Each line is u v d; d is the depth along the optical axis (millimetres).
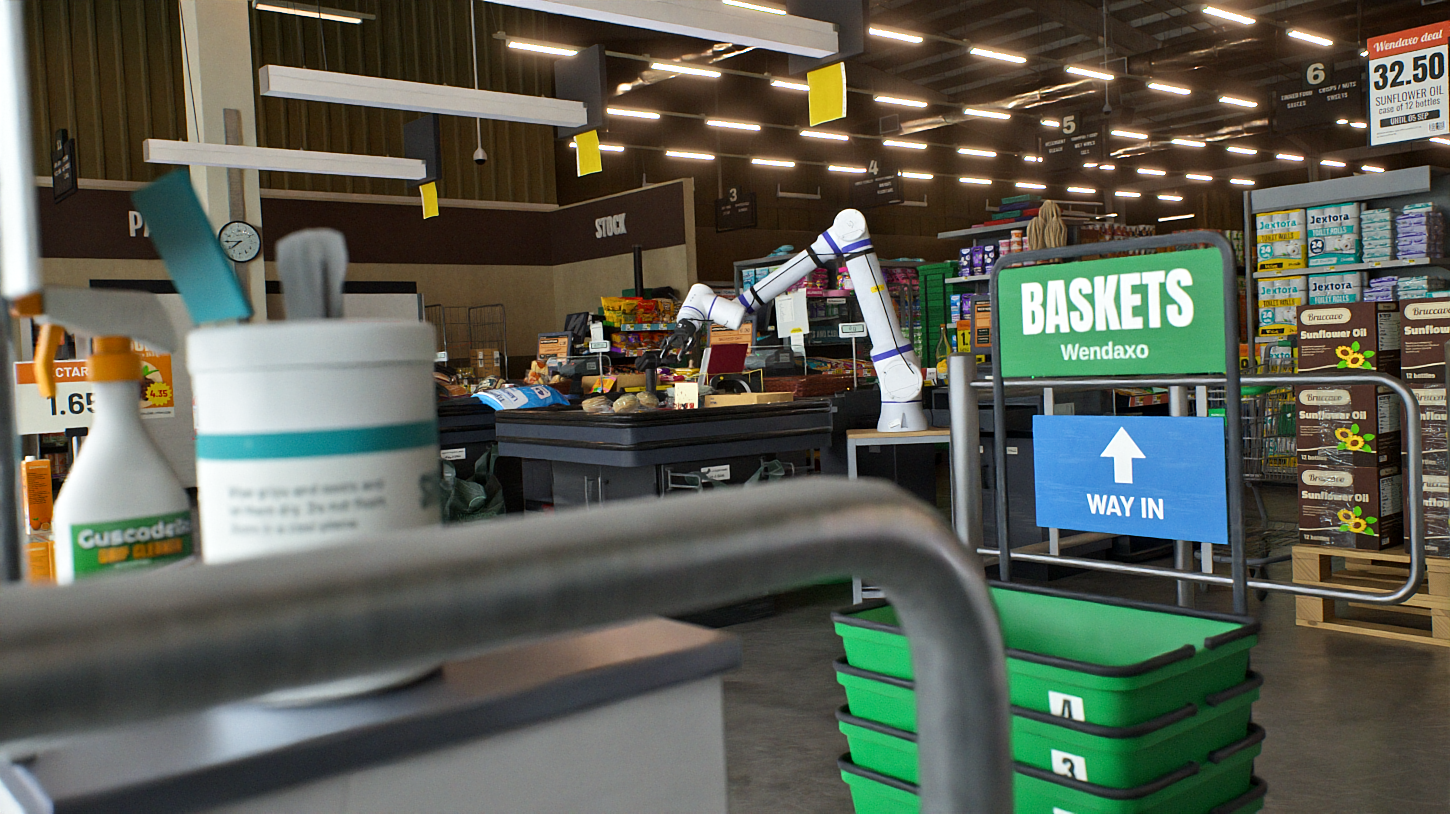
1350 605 4634
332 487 588
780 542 447
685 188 14287
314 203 14466
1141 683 1234
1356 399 4190
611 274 15523
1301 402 4334
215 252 569
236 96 10553
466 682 620
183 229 587
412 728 567
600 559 397
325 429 586
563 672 630
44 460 3683
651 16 4615
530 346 16372
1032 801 1318
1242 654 1380
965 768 525
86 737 312
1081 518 2927
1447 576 3974
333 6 14718
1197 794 1318
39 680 294
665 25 4713
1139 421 2792
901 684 1440
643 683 652
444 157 15627
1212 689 1345
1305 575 4330
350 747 548
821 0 5318
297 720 566
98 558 773
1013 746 1334
